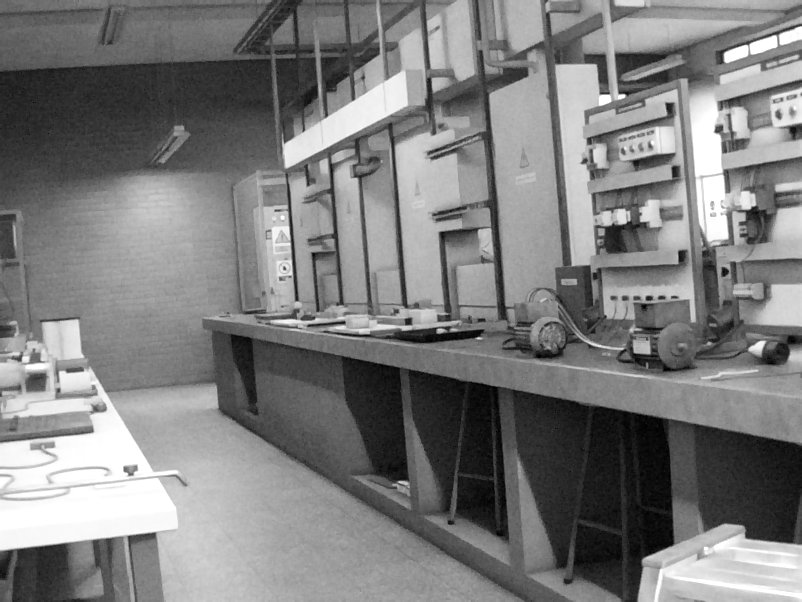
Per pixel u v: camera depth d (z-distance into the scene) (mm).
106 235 12752
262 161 13316
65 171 12594
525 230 5131
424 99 6527
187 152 13035
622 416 3361
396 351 4646
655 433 3874
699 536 1463
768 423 2249
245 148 13250
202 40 11917
